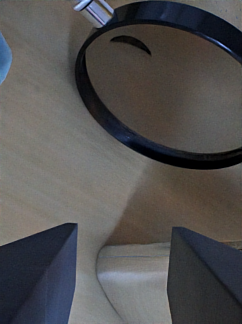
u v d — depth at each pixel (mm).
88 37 354
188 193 458
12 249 97
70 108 382
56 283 99
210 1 498
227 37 330
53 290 96
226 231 489
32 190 356
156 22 331
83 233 382
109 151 403
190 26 328
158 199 434
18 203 349
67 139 378
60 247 100
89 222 386
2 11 350
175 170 449
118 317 397
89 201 387
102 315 387
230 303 84
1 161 343
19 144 352
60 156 373
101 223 393
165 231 436
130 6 344
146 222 423
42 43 370
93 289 384
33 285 83
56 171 370
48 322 94
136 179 419
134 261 373
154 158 401
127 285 378
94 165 393
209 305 92
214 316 90
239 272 92
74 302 372
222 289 87
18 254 95
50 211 364
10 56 225
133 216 414
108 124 397
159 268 364
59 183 371
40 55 368
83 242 381
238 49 331
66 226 113
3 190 342
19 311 75
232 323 82
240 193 507
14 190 347
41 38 369
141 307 384
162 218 435
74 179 380
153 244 375
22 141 354
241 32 336
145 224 422
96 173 393
